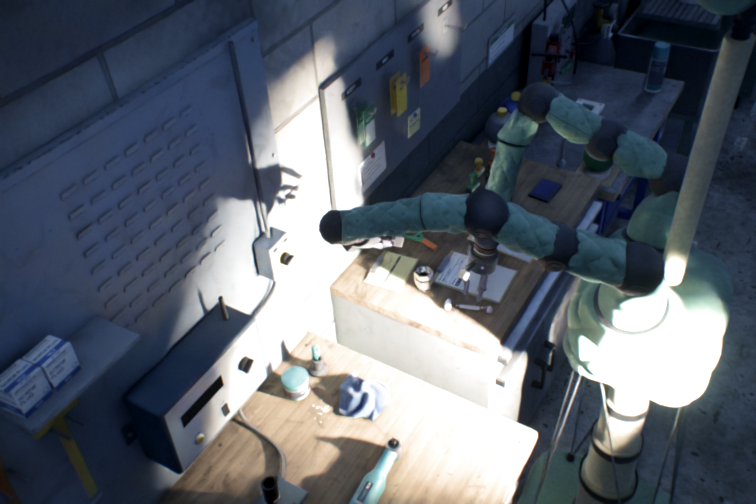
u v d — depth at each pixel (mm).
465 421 2090
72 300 1493
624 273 1670
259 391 2194
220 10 1624
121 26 1420
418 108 2536
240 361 1853
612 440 2296
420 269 2378
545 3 3154
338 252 2408
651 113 3205
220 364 1789
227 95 1690
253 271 1989
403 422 2095
